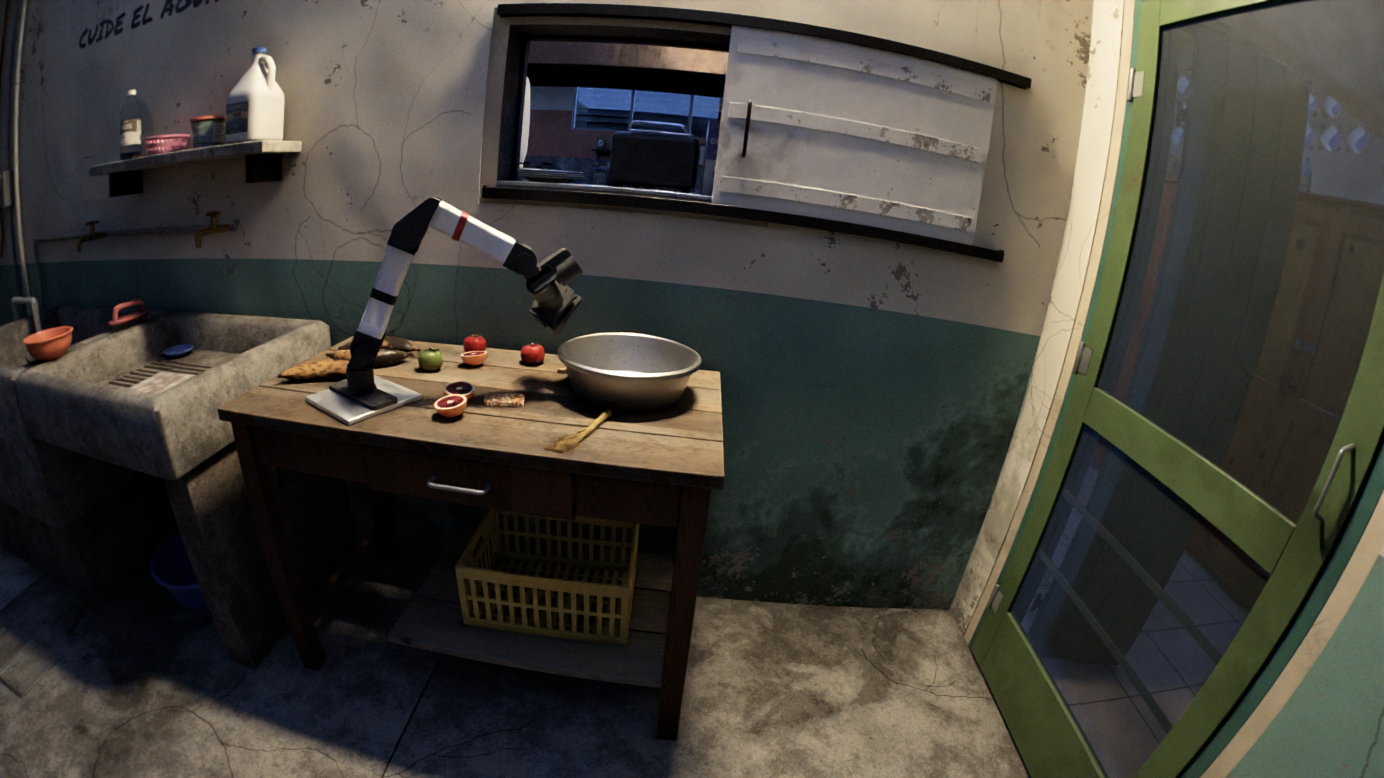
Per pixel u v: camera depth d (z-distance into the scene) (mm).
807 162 1402
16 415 921
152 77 1244
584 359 1433
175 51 1221
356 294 1553
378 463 1059
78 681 947
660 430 1197
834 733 1414
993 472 1742
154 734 936
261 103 1200
